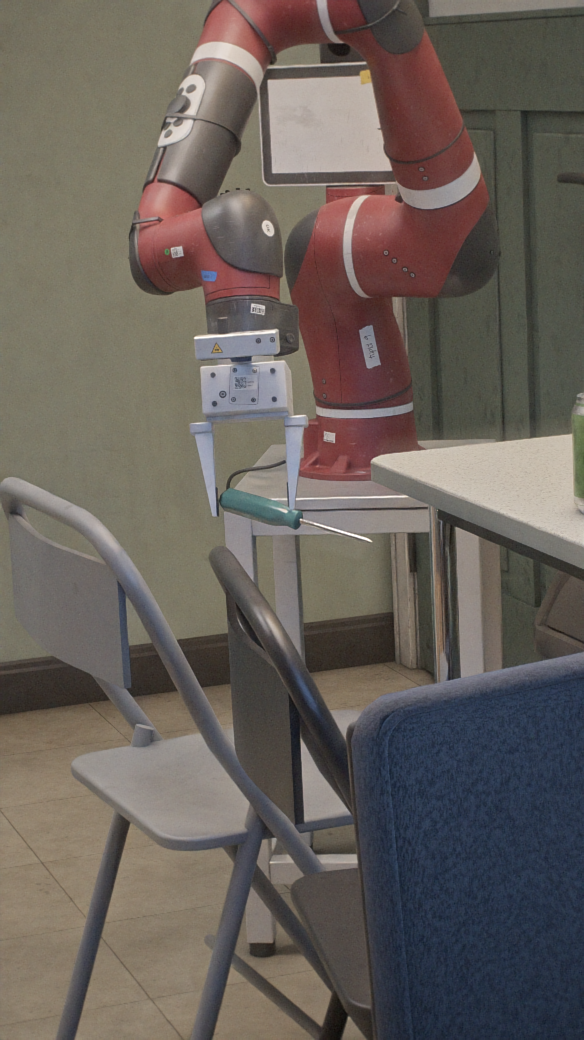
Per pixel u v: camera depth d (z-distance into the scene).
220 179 2.881
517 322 4.215
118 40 4.529
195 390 4.691
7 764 4.329
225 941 2.464
